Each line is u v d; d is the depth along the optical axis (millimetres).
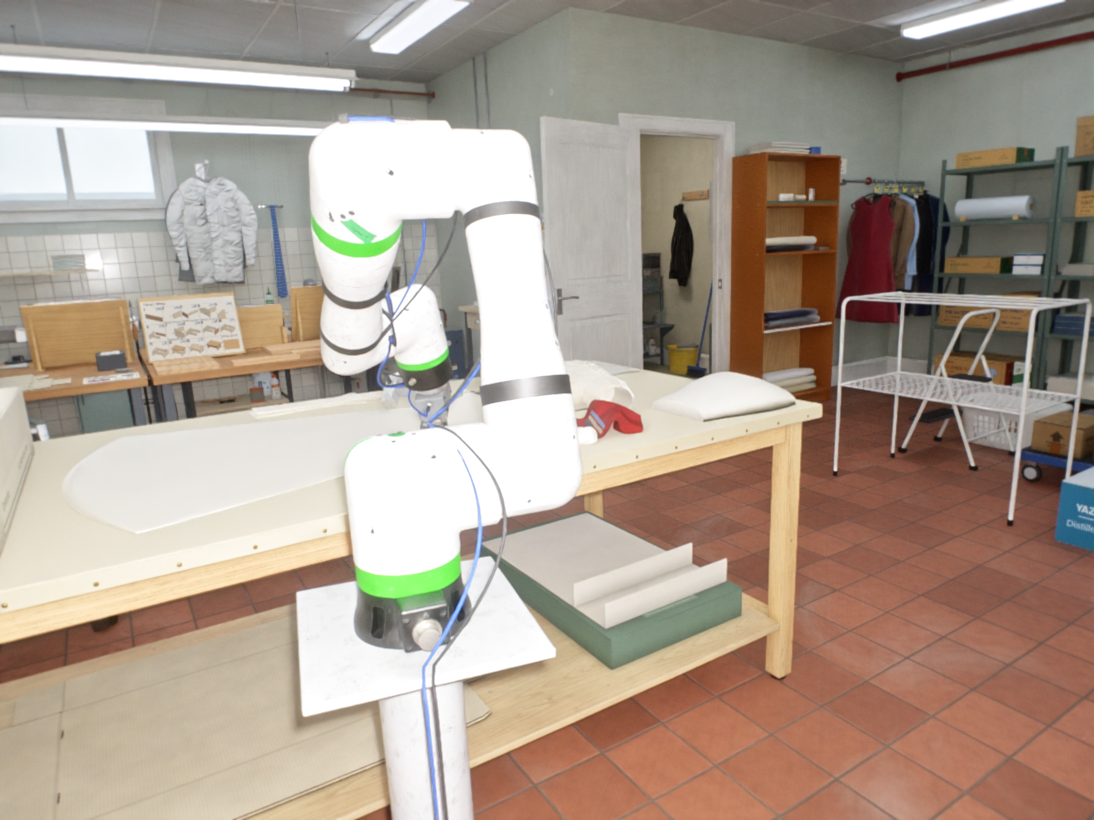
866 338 6536
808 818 1657
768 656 2195
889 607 2581
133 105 5170
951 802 1682
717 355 5621
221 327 3577
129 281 5357
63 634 2623
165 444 1845
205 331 3537
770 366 5862
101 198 5260
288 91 5637
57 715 1808
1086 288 5279
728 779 1792
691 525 3406
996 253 5783
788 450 2008
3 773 1601
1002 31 5259
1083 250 5232
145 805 1495
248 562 1281
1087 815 1618
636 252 4846
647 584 2203
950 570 2838
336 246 968
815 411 1987
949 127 5938
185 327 3497
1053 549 2977
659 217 7530
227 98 5497
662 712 2062
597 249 4587
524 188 951
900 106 6239
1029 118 5420
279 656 2047
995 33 5309
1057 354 5516
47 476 1619
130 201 5336
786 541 2074
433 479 860
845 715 2011
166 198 5386
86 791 1540
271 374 5756
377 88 6083
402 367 1375
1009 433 4574
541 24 4661
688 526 3396
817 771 1804
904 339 6584
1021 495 3594
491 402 937
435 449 877
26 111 4244
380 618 898
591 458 1597
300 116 5799
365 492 851
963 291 6030
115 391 4972
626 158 4667
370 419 2025
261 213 5770
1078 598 2577
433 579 885
